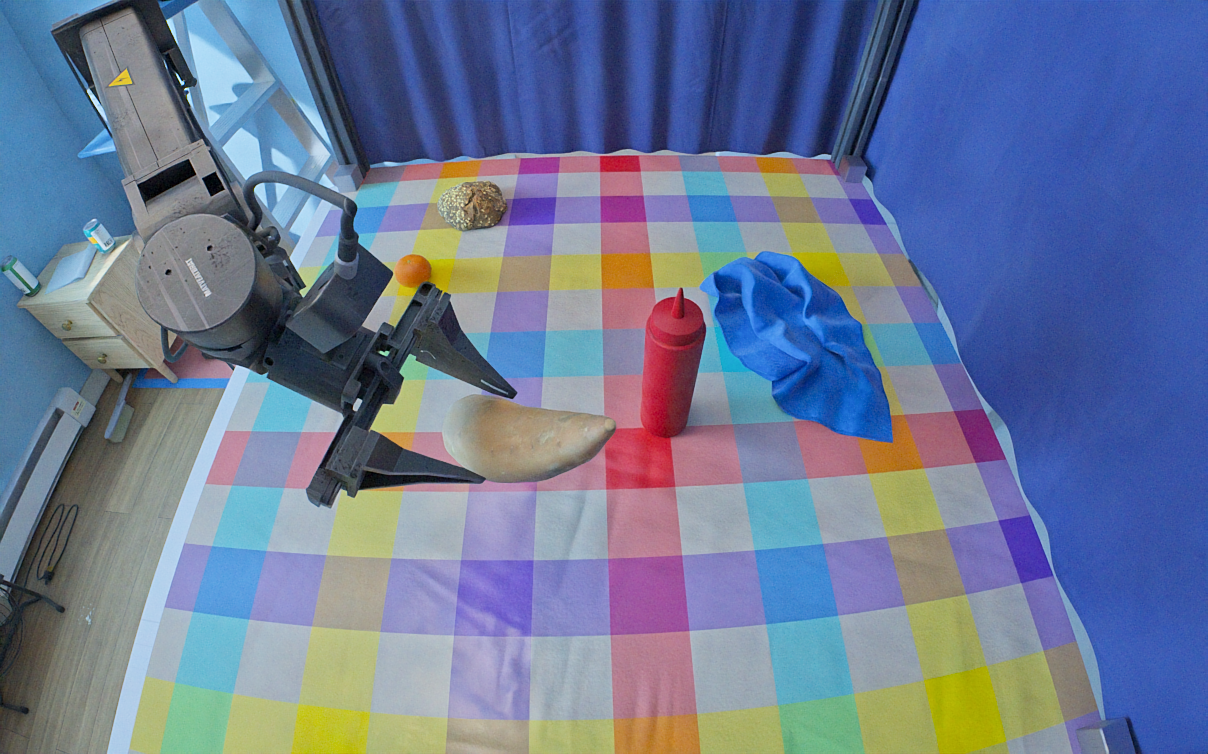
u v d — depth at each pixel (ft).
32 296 4.062
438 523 1.645
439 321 1.063
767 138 2.985
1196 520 1.013
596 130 2.914
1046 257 1.589
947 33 2.016
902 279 2.417
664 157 3.026
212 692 1.242
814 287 2.173
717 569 1.573
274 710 1.238
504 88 2.705
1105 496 1.363
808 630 1.450
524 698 1.325
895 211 2.705
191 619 1.371
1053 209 1.549
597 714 1.305
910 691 1.320
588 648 1.420
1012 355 1.798
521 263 2.425
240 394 1.931
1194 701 0.916
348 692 1.297
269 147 5.343
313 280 2.351
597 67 2.604
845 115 2.816
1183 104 0.999
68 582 3.834
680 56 2.587
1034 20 1.494
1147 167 1.150
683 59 2.594
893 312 2.276
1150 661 1.106
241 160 5.426
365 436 0.897
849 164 2.847
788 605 1.499
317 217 2.680
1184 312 1.088
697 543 1.626
